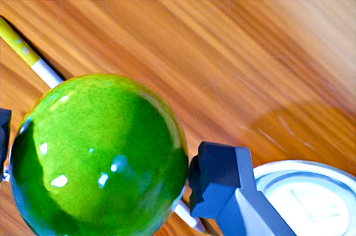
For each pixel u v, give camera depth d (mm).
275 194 285
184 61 263
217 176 135
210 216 146
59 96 133
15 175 130
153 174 128
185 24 250
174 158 135
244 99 265
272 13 231
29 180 125
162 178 131
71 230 122
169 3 246
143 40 264
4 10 284
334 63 235
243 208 134
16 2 278
